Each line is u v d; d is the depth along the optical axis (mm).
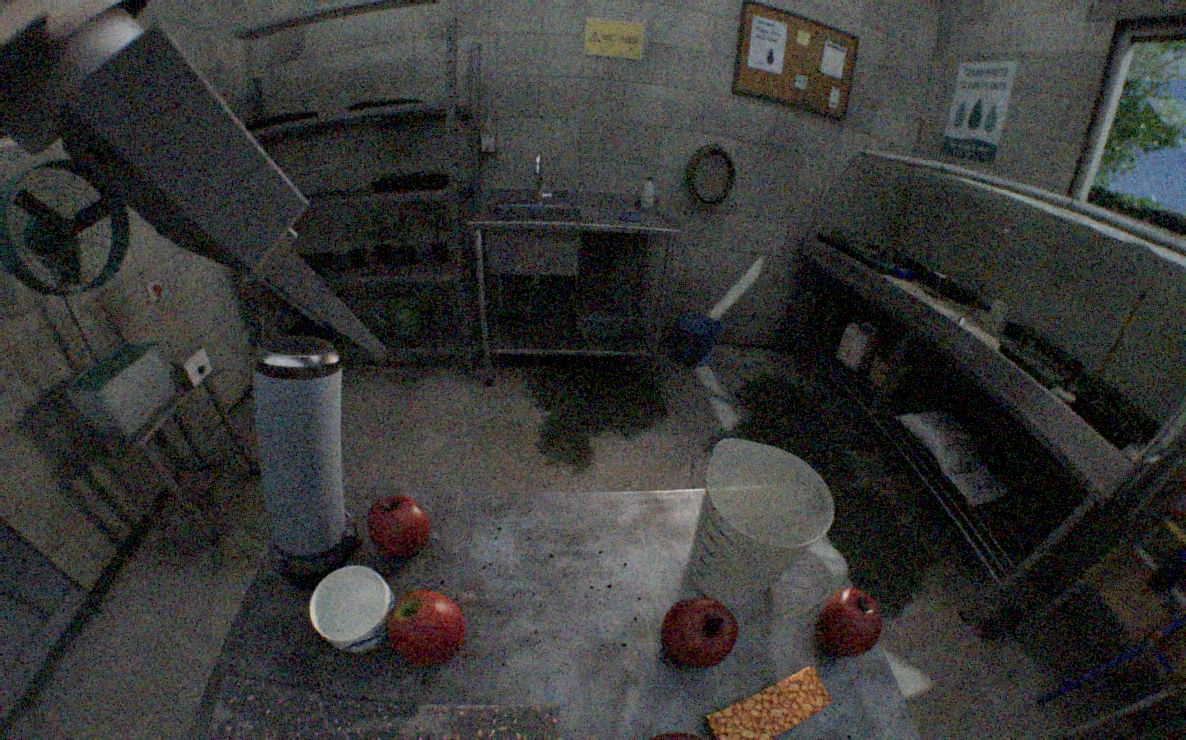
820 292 2542
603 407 2012
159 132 54
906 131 1876
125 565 851
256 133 1229
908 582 1212
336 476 320
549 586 378
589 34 1568
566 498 478
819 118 1859
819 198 2151
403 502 373
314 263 1775
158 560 925
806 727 262
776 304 2577
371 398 1906
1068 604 979
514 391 2064
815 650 325
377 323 2395
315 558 310
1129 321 701
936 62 1557
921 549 1337
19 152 416
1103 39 628
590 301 2467
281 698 229
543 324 2295
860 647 284
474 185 1947
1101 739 531
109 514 868
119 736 444
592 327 2300
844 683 293
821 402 2210
